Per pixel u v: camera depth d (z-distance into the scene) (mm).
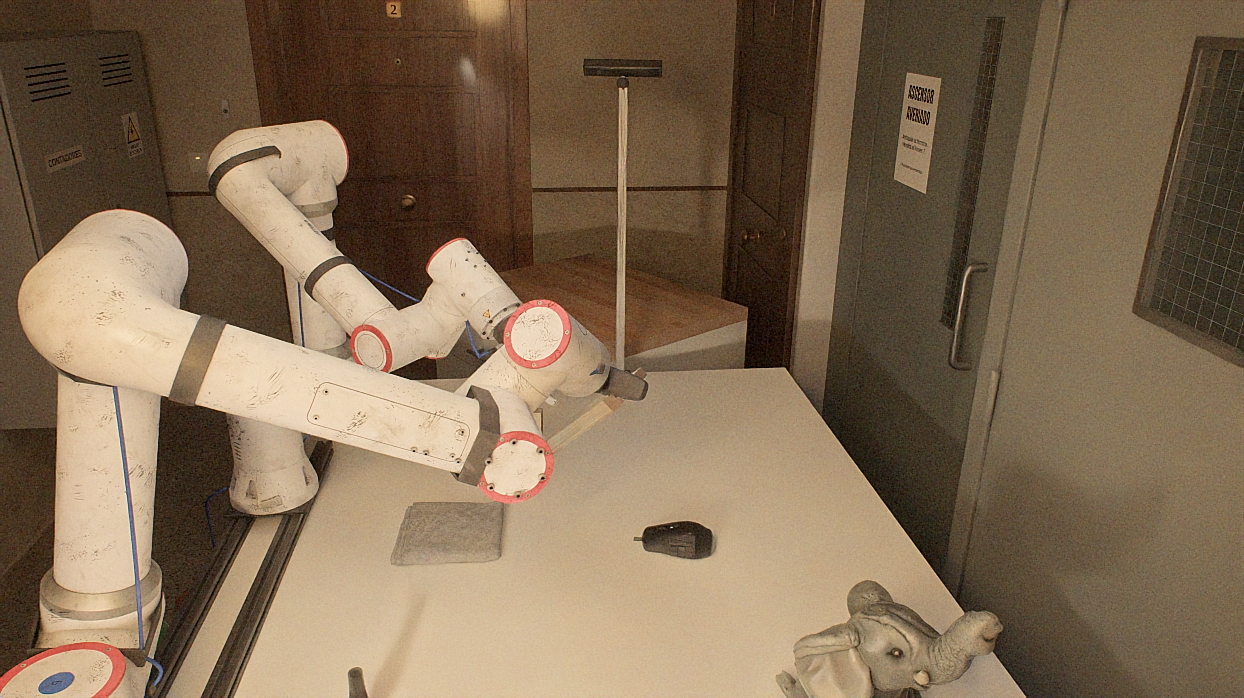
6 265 2544
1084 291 1449
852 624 1014
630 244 4020
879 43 2587
